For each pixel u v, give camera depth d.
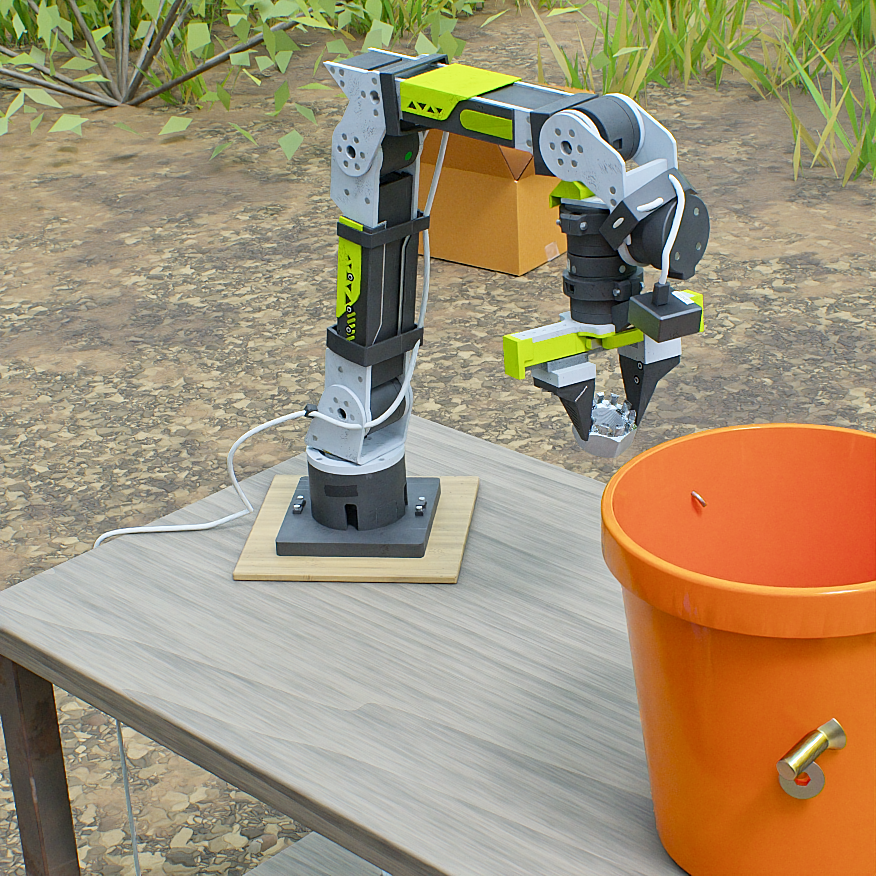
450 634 1.845
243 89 6.185
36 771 1.994
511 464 2.153
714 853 1.474
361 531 1.982
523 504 2.068
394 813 1.603
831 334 4.253
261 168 5.467
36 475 3.829
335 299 4.572
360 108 1.781
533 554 1.973
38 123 5.682
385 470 1.967
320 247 4.885
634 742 1.675
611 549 1.420
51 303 4.635
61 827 2.037
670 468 1.539
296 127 5.796
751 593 1.333
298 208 5.153
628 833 1.565
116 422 4.028
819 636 1.337
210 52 6.503
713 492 1.563
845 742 1.389
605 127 1.629
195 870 2.715
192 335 4.420
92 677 1.811
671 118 5.698
